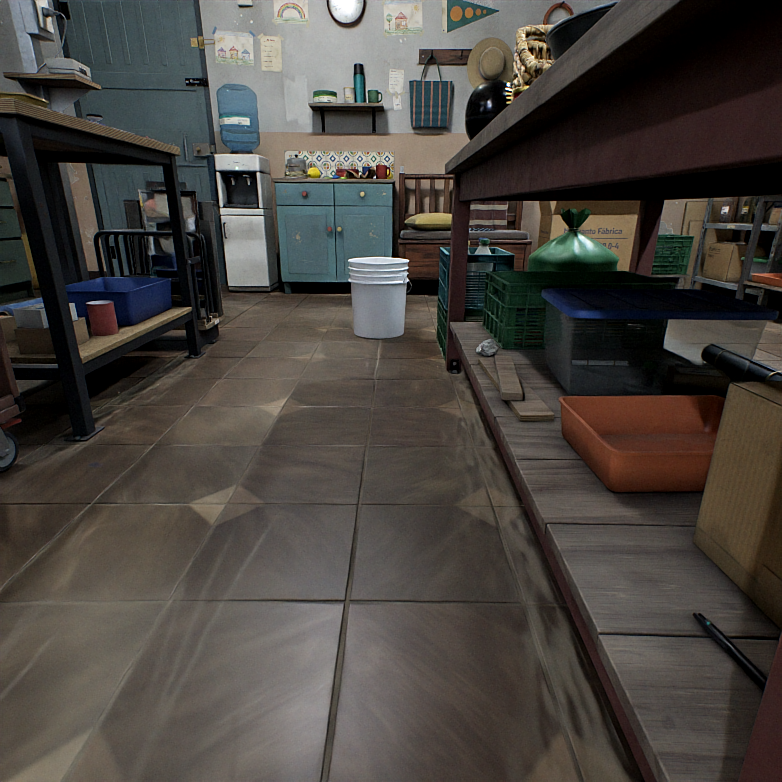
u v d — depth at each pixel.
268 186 3.808
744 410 0.573
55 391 1.784
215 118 3.841
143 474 1.234
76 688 0.694
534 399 1.118
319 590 0.862
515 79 1.261
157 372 1.994
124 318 1.756
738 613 0.554
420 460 1.306
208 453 1.340
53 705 0.671
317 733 0.633
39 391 1.784
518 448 0.923
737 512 0.588
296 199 3.582
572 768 0.597
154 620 0.802
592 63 0.462
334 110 3.789
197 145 3.880
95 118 1.603
